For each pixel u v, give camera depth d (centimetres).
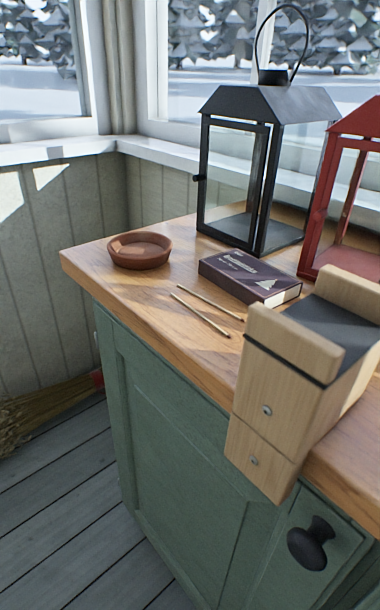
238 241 49.5
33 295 109.8
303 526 31.4
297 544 27.1
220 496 42.7
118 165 108.3
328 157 36.2
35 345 118.8
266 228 46.3
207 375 31.0
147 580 83.2
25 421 110.1
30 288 108.0
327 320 23.8
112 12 87.6
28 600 79.5
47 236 103.9
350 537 27.1
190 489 49.4
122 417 61.2
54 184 98.1
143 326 37.2
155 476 59.5
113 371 55.9
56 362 128.2
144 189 106.7
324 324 23.4
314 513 29.5
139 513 79.7
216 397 31.1
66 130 96.8
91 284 44.3
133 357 47.5
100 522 93.7
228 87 41.5
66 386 117.3
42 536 90.5
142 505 75.4
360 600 30.4
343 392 22.4
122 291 40.9
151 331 36.2
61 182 99.2
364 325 23.4
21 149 82.9
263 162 41.7
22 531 91.4
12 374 118.0
